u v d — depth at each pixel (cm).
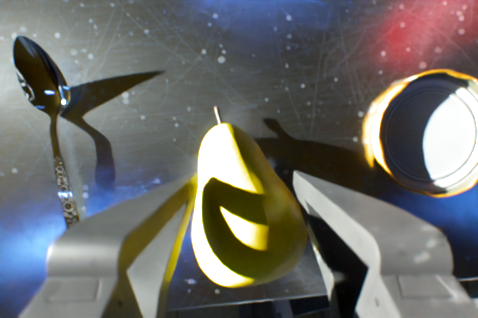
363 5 18.1
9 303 19.4
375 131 17.9
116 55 18.3
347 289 9.7
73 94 18.4
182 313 109.0
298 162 18.8
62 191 18.2
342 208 9.0
